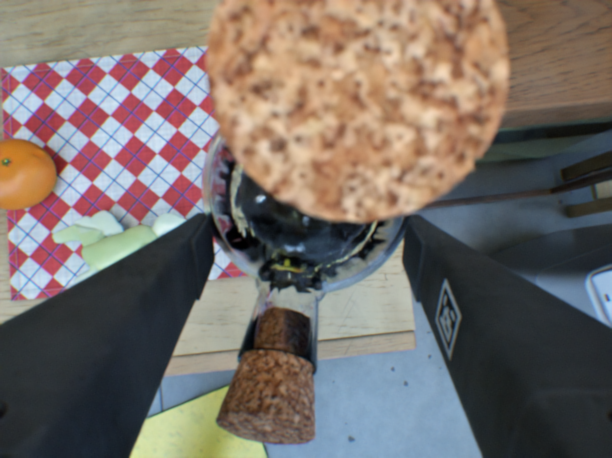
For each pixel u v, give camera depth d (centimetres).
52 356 7.1
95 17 47.0
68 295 9.0
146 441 124.4
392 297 44.0
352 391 126.5
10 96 45.8
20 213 44.6
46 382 6.5
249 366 11.0
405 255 14.1
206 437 124.4
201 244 12.9
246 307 44.0
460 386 9.2
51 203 44.7
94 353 7.3
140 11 47.0
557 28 40.2
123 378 7.7
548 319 8.3
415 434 125.2
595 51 39.9
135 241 41.5
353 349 43.5
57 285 43.9
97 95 45.7
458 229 130.6
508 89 39.7
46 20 47.0
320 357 43.5
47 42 46.8
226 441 124.2
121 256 41.4
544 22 40.2
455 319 9.5
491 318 8.3
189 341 43.7
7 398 6.2
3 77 46.0
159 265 10.4
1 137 45.8
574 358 7.1
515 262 98.5
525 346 7.5
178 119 45.4
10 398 6.2
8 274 44.5
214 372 127.3
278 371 10.7
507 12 40.3
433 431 125.3
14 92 45.8
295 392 10.5
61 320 8.1
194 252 12.2
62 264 44.1
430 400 126.1
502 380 7.3
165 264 10.5
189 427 124.7
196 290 12.7
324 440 125.3
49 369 6.8
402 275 44.1
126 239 41.6
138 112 45.5
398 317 43.8
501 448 7.3
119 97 45.6
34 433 5.7
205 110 45.4
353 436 125.3
